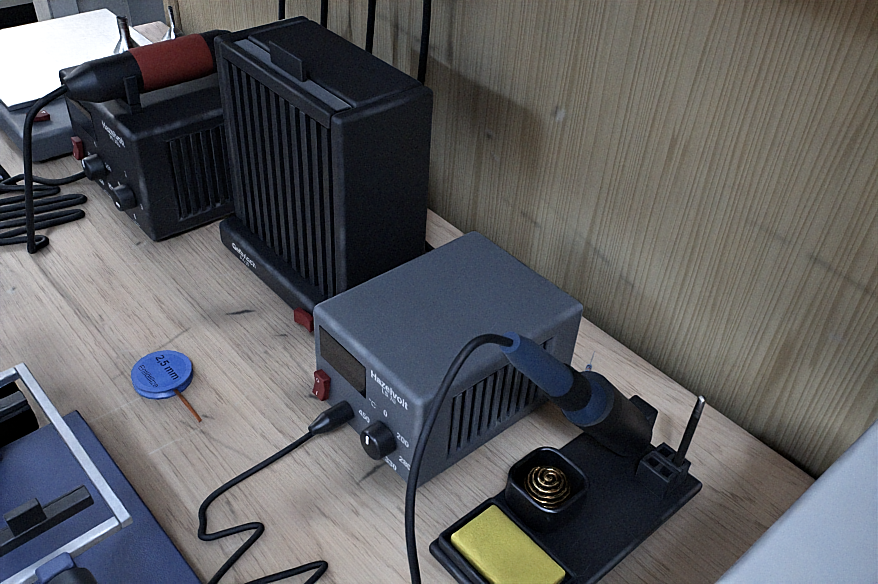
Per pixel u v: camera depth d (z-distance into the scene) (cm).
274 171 60.9
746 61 48.4
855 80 44.1
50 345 60.7
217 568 47.5
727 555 50.2
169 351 59.8
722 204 53.7
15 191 75.9
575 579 45.9
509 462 54.7
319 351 54.1
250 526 49.3
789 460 57.8
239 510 50.6
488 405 52.1
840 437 53.8
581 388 42.0
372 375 49.3
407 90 54.6
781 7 45.6
